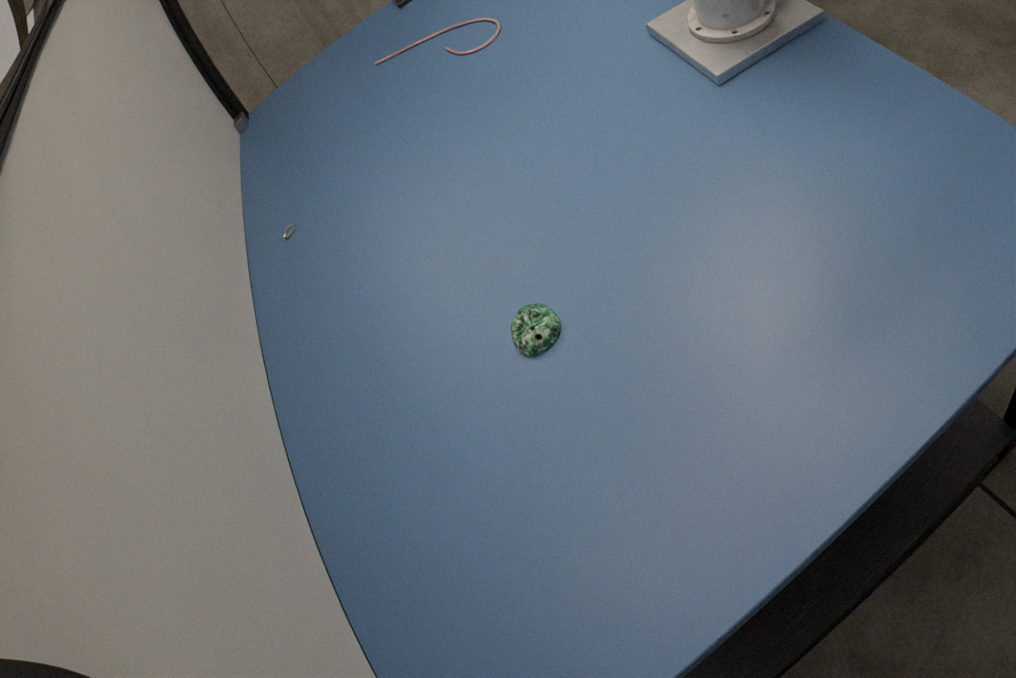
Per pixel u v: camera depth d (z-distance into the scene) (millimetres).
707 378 576
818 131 749
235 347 521
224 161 725
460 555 472
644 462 530
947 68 2170
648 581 470
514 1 967
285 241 687
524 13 941
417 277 647
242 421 456
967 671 1150
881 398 562
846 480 521
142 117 447
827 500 511
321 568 438
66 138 203
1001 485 1380
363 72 896
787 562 481
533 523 494
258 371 551
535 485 515
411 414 550
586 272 646
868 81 797
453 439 537
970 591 1248
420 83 858
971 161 716
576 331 606
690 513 504
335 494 493
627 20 902
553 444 538
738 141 745
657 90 805
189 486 299
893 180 704
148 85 483
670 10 879
